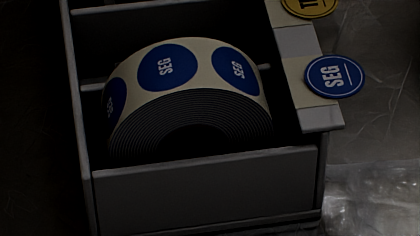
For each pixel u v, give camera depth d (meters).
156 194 0.483
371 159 0.538
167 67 0.465
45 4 0.599
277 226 0.513
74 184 0.525
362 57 0.580
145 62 0.470
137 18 0.536
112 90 0.478
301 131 0.471
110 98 0.478
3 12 0.595
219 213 0.500
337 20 0.596
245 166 0.480
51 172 0.530
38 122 0.548
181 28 0.545
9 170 0.530
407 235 0.511
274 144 0.491
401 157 0.539
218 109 0.468
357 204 0.521
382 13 0.600
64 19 0.525
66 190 0.523
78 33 0.536
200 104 0.464
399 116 0.555
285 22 0.508
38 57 0.575
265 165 0.482
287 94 0.522
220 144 0.490
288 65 0.492
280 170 0.486
